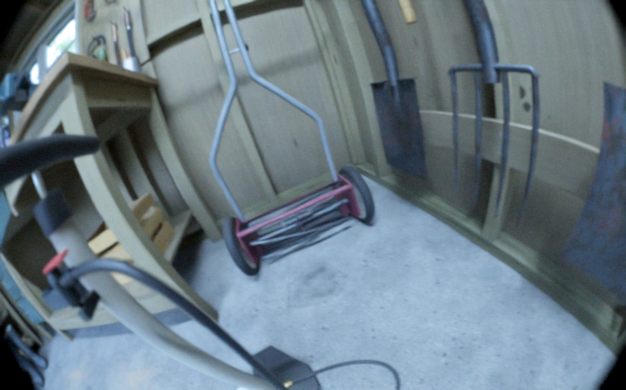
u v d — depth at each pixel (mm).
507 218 402
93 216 735
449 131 434
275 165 1075
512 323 236
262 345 421
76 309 304
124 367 286
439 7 317
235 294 611
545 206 269
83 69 189
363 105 808
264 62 865
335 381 301
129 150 703
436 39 394
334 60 906
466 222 524
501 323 255
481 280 380
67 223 77
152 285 87
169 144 723
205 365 170
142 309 133
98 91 283
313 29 849
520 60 213
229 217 648
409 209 749
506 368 159
